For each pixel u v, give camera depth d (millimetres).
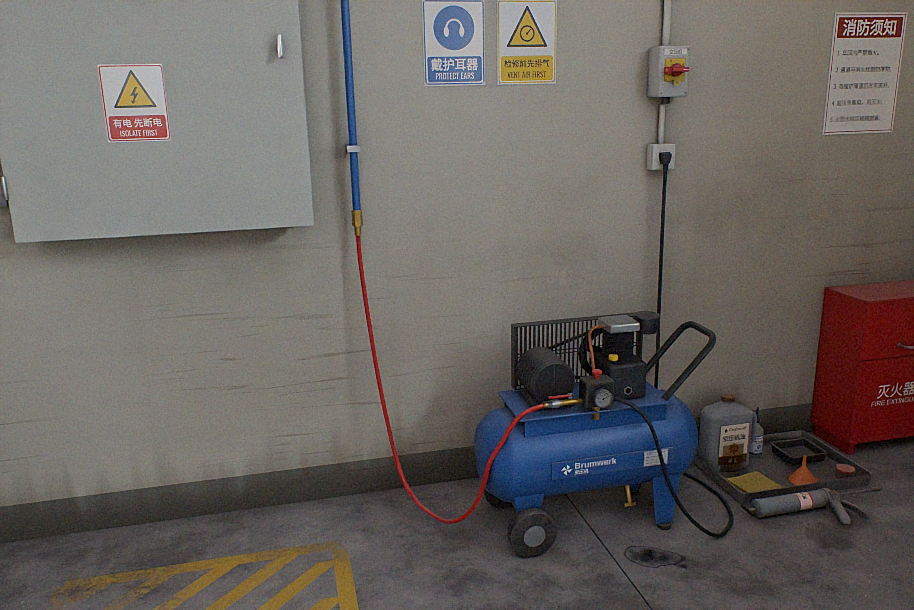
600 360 2391
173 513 2572
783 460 2881
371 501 2663
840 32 2696
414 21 2353
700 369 2919
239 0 2044
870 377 2836
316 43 2304
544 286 2680
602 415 2323
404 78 2390
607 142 2600
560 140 2559
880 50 2751
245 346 2487
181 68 2053
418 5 2344
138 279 2356
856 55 2733
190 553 2384
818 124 2771
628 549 2354
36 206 2056
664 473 2328
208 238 2374
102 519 2520
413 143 2447
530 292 2674
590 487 2371
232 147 2134
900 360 2849
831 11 2670
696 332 2873
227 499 2604
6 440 2386
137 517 2546
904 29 2752
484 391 2729
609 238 2692
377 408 2650
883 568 2236
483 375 2713
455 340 2654
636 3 2501
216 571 2289
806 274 2922
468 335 2660
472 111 2465
